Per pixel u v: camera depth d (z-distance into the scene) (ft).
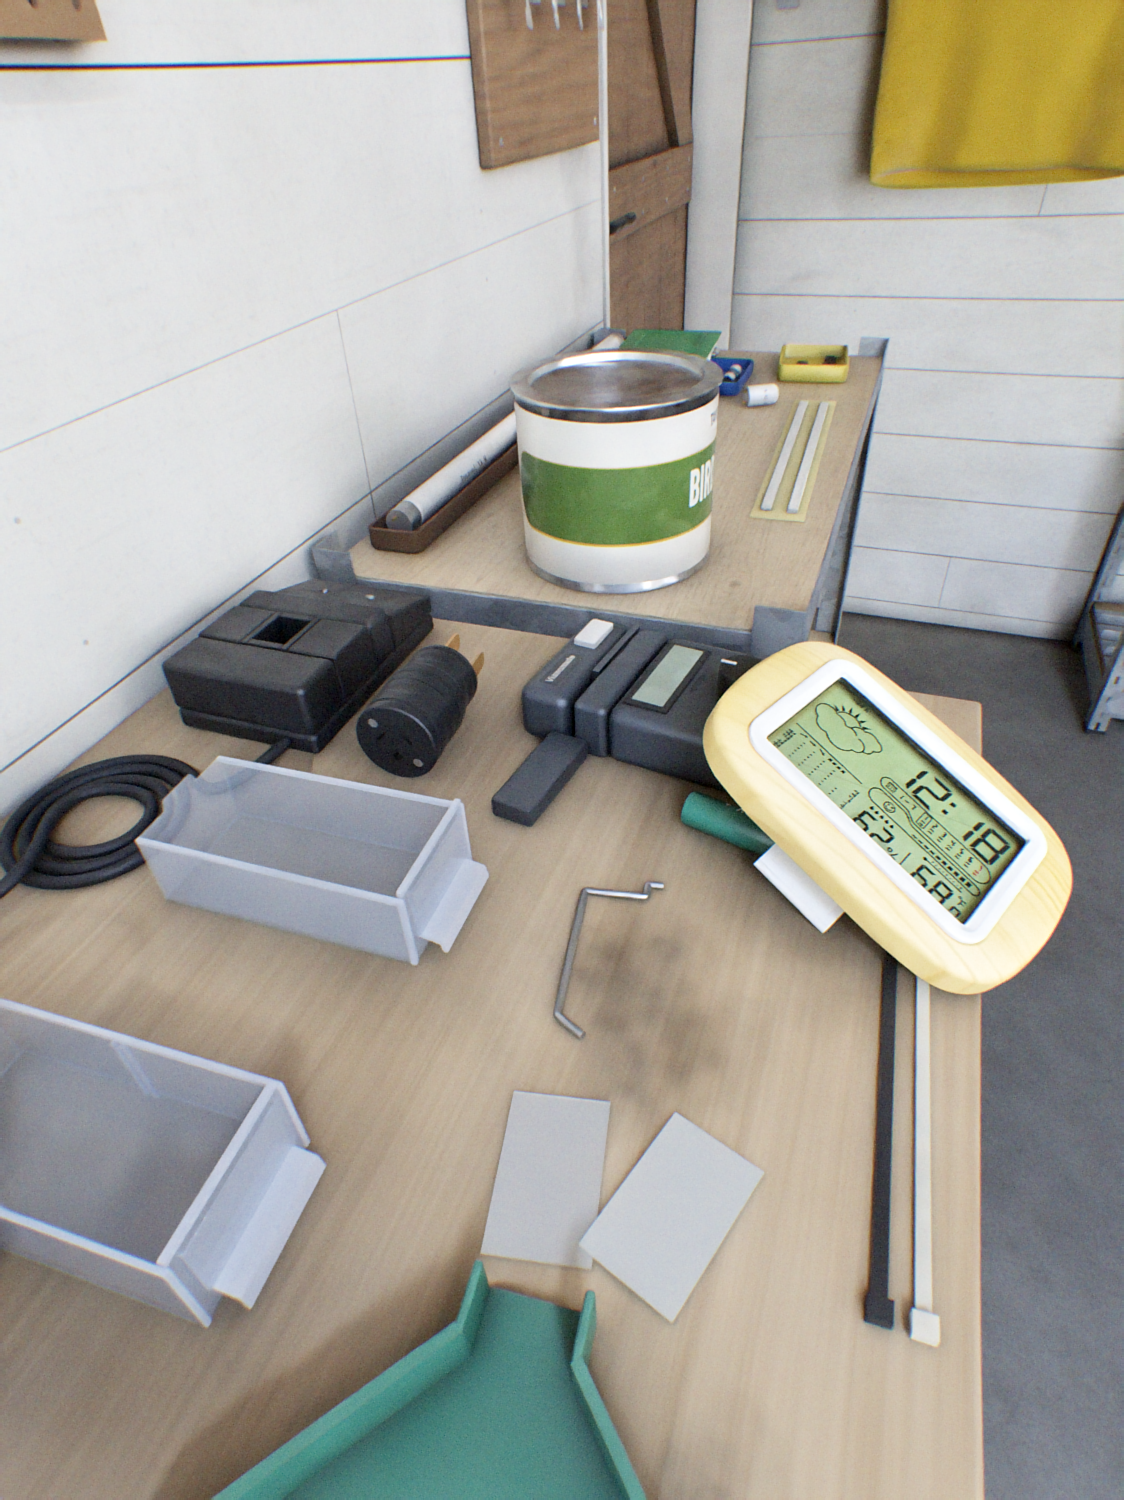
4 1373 0.872
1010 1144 3.959
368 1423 0.795
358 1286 0.914
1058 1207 3.737
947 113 5.146
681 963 1.220
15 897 1.388
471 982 1.214
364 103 2.120
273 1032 1.166
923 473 6.790
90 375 1.553
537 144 2.913
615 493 1.907
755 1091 1.063
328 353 2.169
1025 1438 3.139
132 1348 0.881
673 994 1.180
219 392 1.851
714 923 1.272
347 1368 0.856
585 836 1.429
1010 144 5.100
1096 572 6.782
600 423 1.815
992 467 6.585
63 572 1.577
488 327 2.943
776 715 1.239
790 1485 0.770
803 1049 1.104
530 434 1.931
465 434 2.934
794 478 2.562
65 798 1.515
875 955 1.212
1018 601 7.126
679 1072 1.089
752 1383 0.829
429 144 2.411
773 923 1.266
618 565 2.016
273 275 1.936
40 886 1.386
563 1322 0.869
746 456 2.728
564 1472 0.777
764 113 5.778
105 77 1.482
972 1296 0.876
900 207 5.821
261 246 1.885
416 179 2.384
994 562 7.006
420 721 1.475
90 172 1.484
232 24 1.709
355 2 2.027
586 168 3.471
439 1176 1.001
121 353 1.605
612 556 2.003
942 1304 0.872
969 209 5.699
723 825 1.370
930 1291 0.875
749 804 1.193
